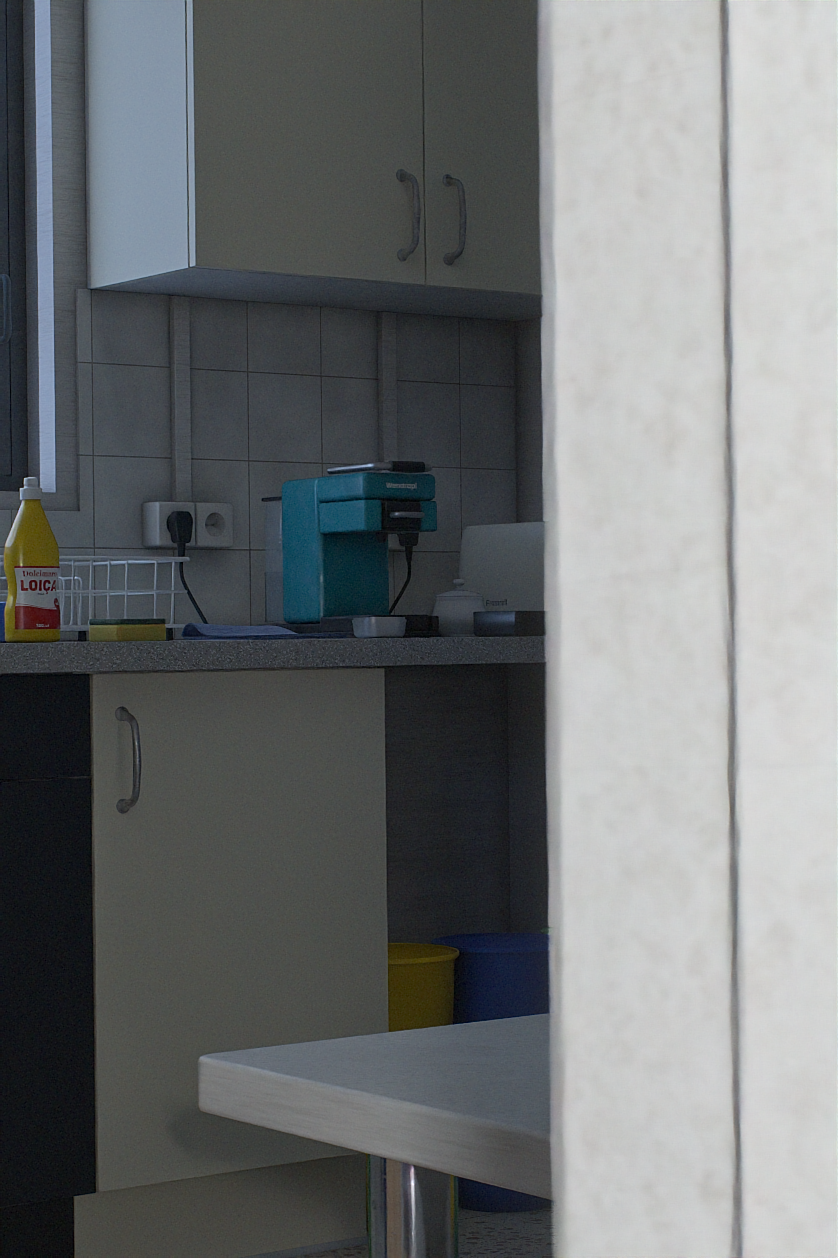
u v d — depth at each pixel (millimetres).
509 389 4912
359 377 4714
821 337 270
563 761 322
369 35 4335
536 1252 4012
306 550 4293
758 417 277
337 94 4296
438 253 4413
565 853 322
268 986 3906
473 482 4861
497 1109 1059
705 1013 302
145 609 4453
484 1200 4293
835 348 269
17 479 4426
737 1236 298
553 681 333
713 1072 301
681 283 304
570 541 320
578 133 319
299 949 3938
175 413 4473
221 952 3859
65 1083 3707
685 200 304
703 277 301
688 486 304
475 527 4626
